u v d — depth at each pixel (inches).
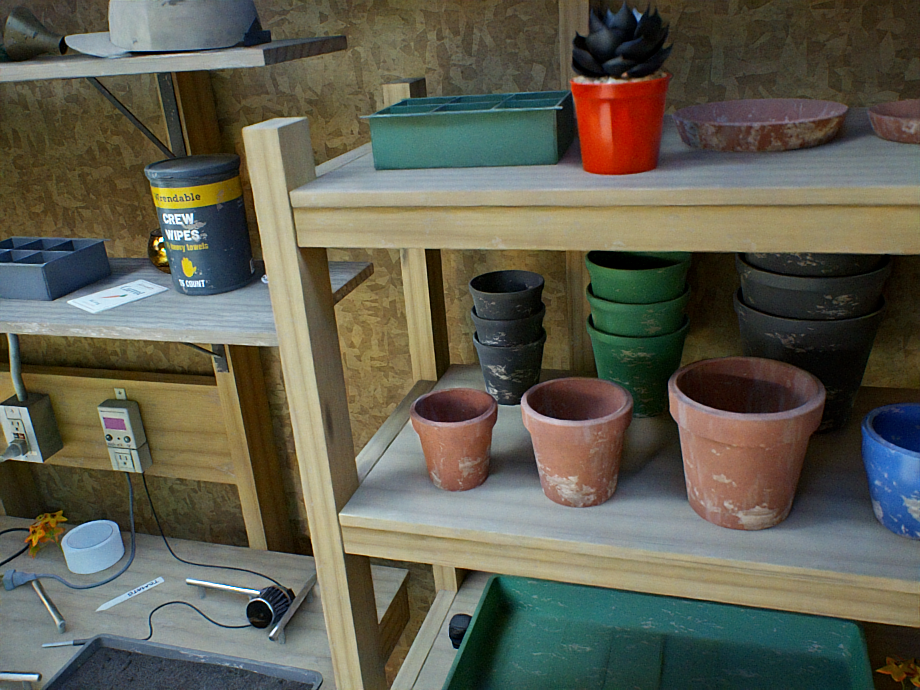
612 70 28.66
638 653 48.70
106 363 64.71
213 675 48.49
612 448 35.31
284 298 33.86
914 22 40.84
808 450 39.20
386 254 54.07
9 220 62.15
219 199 45.39
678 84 45.05
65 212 60.35
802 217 27.03
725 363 36.03
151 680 48.64
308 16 49.60
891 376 47.61
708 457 33.04
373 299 55.61
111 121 56.32
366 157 37.57
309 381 35.06
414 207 30.88
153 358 63.14
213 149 53.61
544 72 46.86
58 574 61.59
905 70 41.72
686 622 49.47
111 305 46.24
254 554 61.99
